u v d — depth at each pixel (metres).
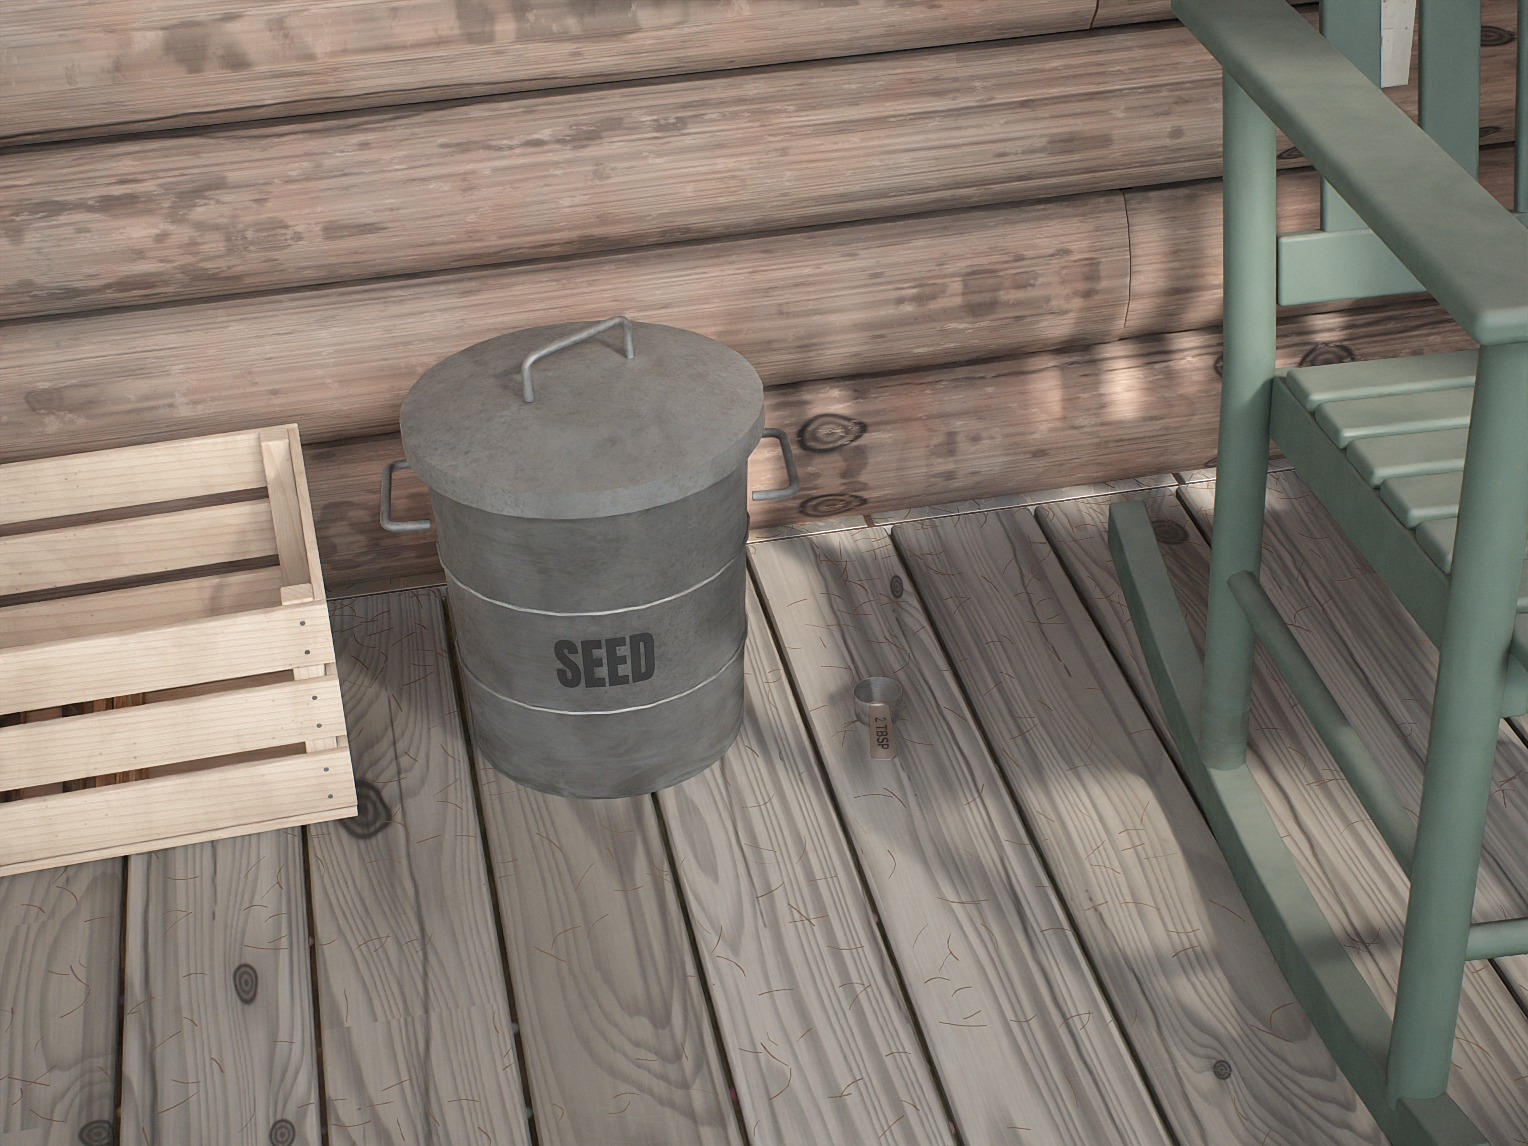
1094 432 2.400
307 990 1.879
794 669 2.207
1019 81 2.214
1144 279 2.327
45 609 2.214
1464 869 1.511
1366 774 1.647
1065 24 2.207
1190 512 2.413
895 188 2.241
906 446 2.368
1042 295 2.311
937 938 1.899
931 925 1.912
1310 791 2.032
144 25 2.036
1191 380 2.397
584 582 1.936
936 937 1.900
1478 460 1.368
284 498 2.184
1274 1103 1.740
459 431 1.940
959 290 2.292
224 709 1.964
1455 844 1.499
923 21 2.168
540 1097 1.774
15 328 2.168
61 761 1.955
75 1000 1.881
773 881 1.963
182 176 2.111
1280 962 1.842
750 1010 1.840
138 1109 1.781
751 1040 1.813
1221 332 2.400
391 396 2.245
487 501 1.896
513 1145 1.735
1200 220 2.318
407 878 1.985
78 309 2.170
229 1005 1.868
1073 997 1.838
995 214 2.288
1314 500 2.412
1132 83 2.232
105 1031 1.851
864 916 1.924
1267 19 1.681
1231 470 1.842
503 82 2.134
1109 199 2.303
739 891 1.955
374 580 2.357
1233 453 1.834
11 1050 1.838
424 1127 1.754
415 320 2.217
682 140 2.175
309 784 2.017
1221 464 1.848
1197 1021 1.812
